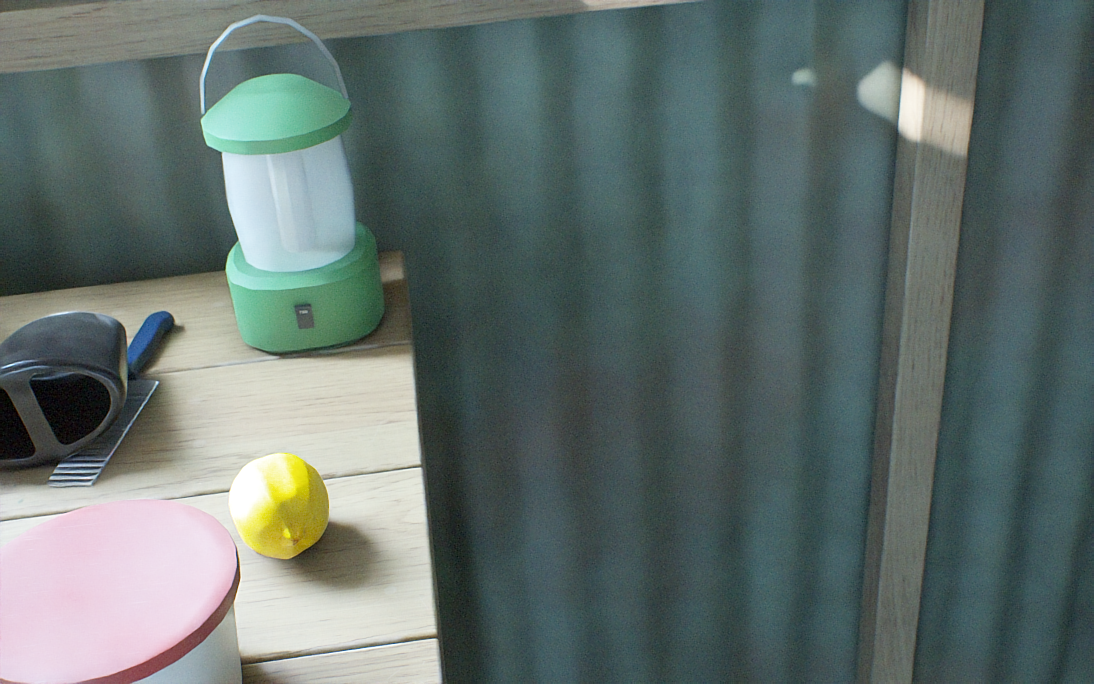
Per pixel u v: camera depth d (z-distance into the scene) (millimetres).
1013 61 1119
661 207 1147
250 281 901
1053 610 1440
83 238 1079
